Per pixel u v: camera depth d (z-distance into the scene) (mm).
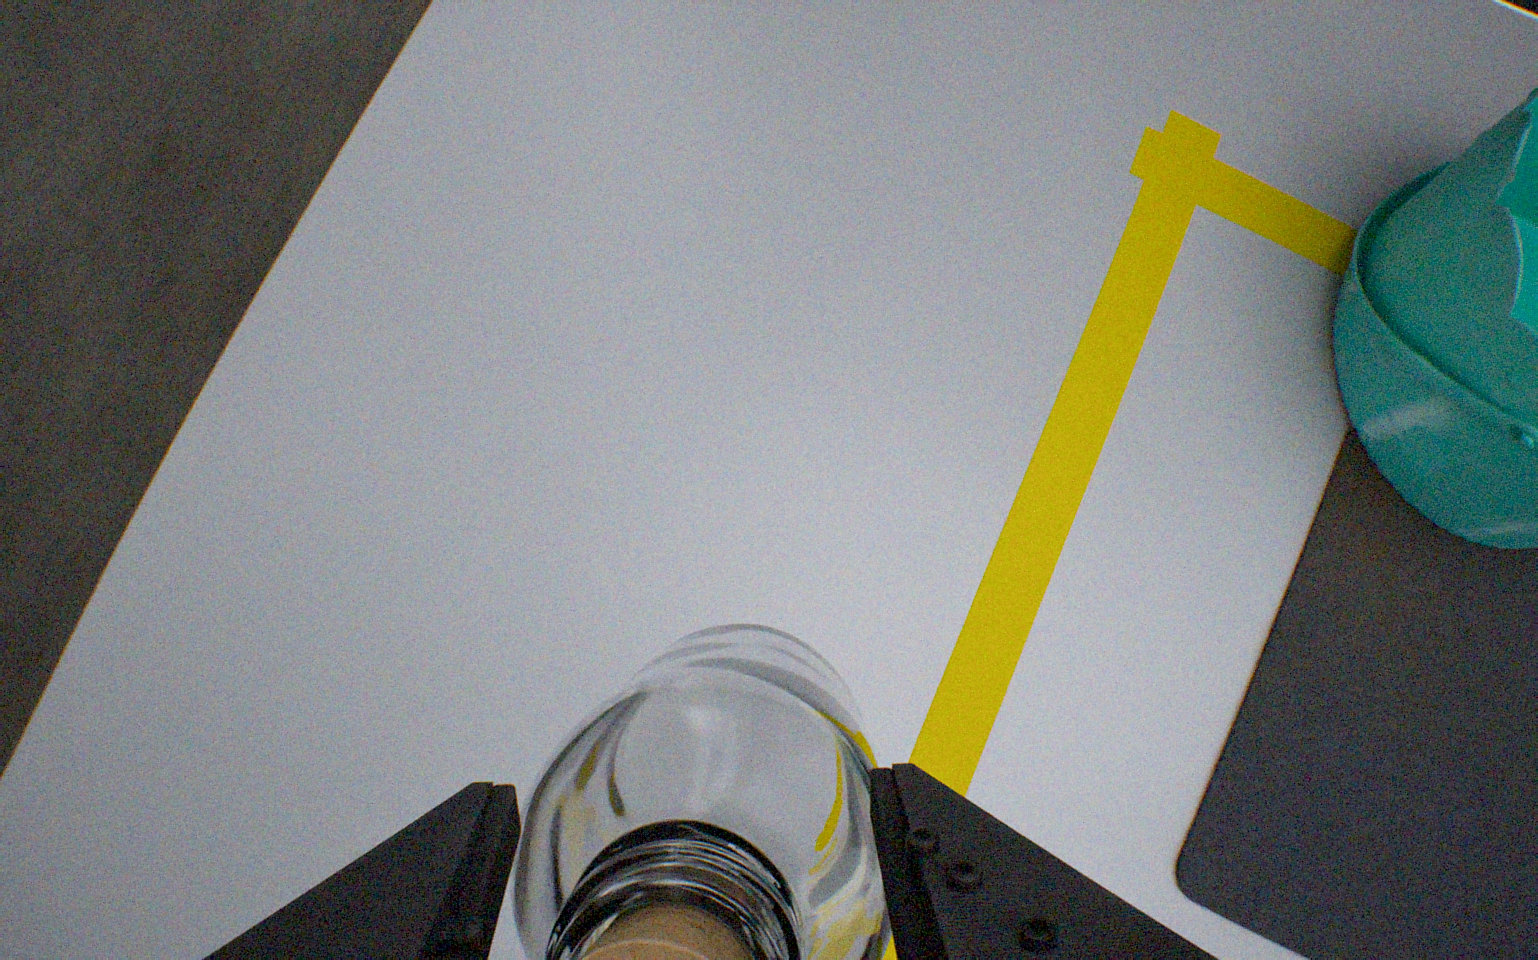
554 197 430
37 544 568
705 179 437
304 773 383
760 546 413
